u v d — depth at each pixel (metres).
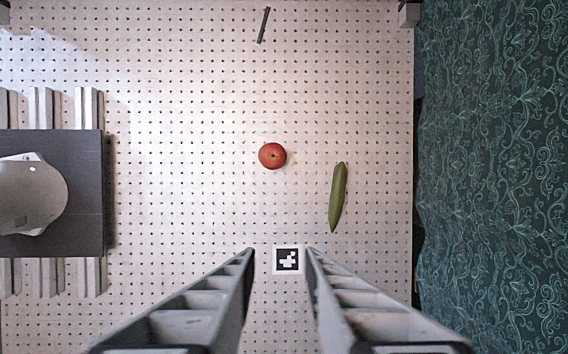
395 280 0.654
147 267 0.633
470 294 0.465
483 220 0.426
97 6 0.617
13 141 0.575
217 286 0.105
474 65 0.470
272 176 0.634
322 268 0.120
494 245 0.422
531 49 0.359
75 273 0.630
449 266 0.536
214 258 0.635
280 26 0.626
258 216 0.635
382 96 0.634
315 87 0.631
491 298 0.423
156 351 0.059
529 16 0.363
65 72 0.619
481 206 0.428
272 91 0.629
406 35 0.632
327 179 0.636
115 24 0.619
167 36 0.622
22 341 0.631
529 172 0.358
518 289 0.386
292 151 0.633
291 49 0.628
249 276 0.127
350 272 0.111
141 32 0.621
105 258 0.627
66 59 0.619
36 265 0.588
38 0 0.615
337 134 0.634
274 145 0.575
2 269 0.587
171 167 0.629
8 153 0.576
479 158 0.450
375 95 0.634
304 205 0.637
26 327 0.631
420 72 1.393
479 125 0.445
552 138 0.330
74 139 0.578
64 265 0.629
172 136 0.627
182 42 0.623
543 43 0.342
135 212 0.630
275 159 0.573
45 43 0.617
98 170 0.580
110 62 0.621
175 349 0.059
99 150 0.579
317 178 0.636
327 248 0.640
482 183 0.437
